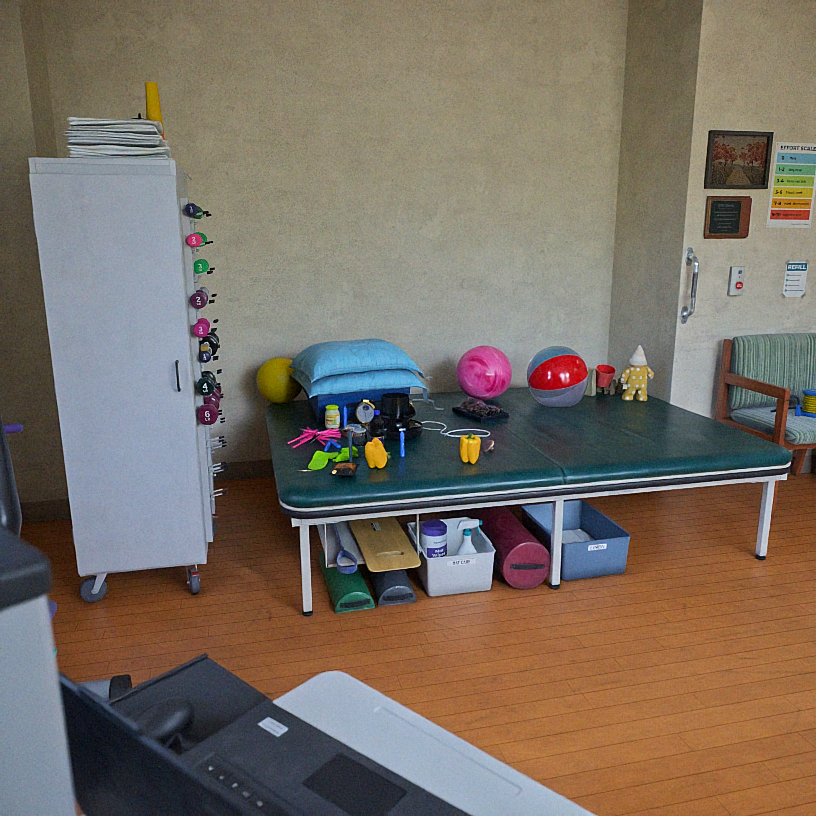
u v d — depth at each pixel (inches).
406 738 32.68
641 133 158.15
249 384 159.68
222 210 150.14
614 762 74.87
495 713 82.67
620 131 166.25
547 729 79.94
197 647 96.35
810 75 143.80
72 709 21.68
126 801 22.30
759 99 142.43
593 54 160.74
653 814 68.12
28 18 125.76
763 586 112.15
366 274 160.15
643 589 111.42
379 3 148.09
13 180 125.97
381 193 156.89
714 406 156.33
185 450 103.81
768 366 148.19
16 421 135.08
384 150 154.98
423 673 90.32
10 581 14.78
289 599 108.99
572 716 82.08
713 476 112.04
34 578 15.14
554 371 140.11
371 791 28.60
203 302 103.49
